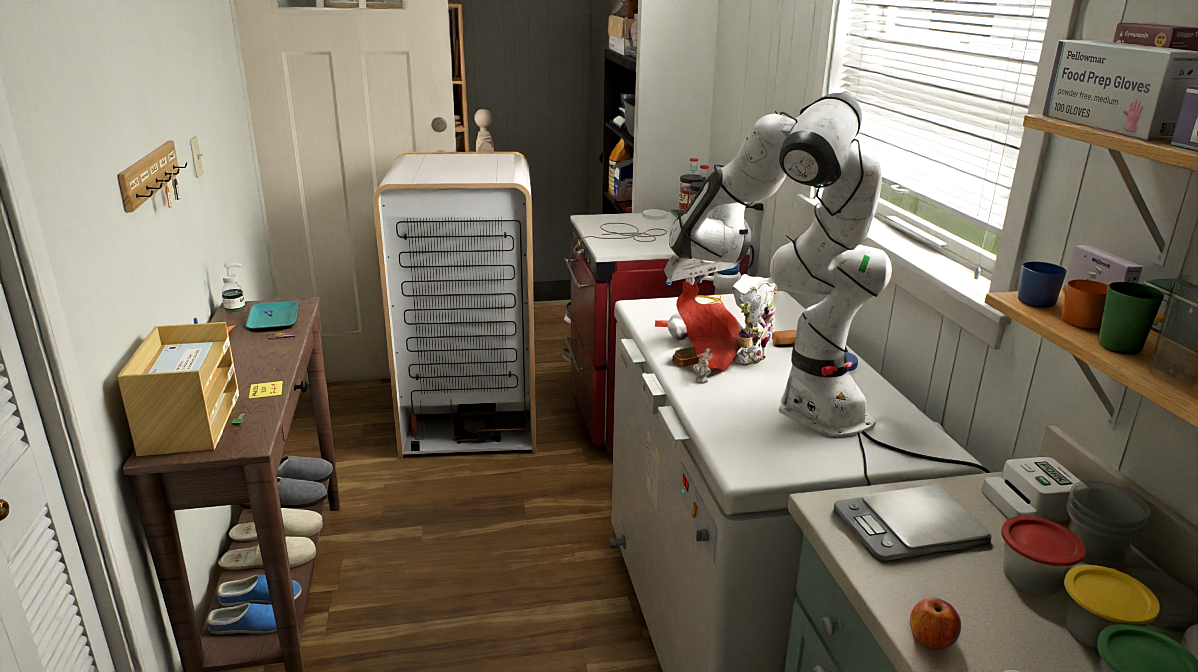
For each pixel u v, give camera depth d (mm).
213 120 2748
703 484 1763
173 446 1809
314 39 3266
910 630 1248
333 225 3580
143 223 2031
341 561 2711
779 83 2801
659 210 3448
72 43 1691
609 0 5274
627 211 3884
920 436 1812
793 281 1772
